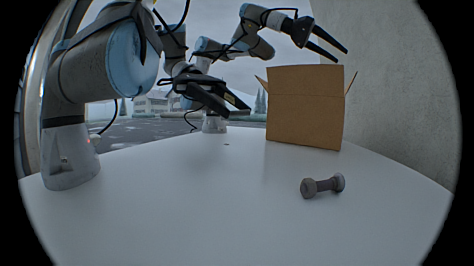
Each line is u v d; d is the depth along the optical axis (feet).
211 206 0.386
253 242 0.251
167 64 0.986
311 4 3.415
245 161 0.840
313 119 1.292
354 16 1.251
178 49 0.910
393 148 0.965
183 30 0.820
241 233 0.281
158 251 0.185
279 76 1.384
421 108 0.432
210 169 0.684
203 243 0.238
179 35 0.825
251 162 0.825
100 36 0.172
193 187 0.491
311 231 0.265
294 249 0.217
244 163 0.803
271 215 0.350
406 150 0.706
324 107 1.205
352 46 1.761
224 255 0.211
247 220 0.331
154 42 0.361
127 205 0.300
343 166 0.727
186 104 1.643
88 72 0.196
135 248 0.169
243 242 0.251
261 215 0.352
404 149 0.745
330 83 1.092
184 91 0.779
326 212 0.331
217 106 0.661
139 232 0.219
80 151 0.313
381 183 0.418
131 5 0.164
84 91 0.231
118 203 0.292
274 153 1.050
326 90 1.150
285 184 0.545
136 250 0.165
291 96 1.406
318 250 0.198
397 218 0.165
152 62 0.395
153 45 0.360
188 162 0.759
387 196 0.302
